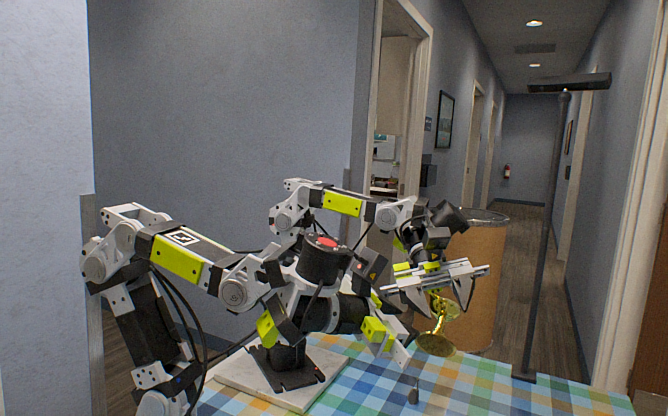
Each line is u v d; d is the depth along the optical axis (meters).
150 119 2.565
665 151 1.842
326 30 1.940
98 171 2.875
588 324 2.556
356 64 1.902
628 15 2.642
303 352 0.982
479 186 7.095
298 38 2.013
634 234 1.932
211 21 2.245
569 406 0.932
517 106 10.053
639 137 1.884
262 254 0.598
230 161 2.312
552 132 9.779
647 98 1.852
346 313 0.553
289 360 0.968
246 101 2.207
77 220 0.809
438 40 3.235
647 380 1.946
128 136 2.681
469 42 4.489
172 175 2.539
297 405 0.860
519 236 6.442
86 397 0.875
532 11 4.048
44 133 0.734
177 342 0.663
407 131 3.100
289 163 2.133
